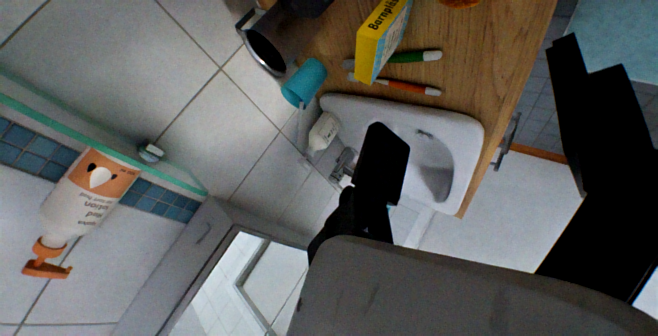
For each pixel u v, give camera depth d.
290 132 0.567
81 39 0.236
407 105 0.388
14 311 0.254
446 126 0.357
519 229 1.150
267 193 0.580
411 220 1.363
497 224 1.211
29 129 0.226
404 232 1.346
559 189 1.147
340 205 0.105
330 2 0.224
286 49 0.313
